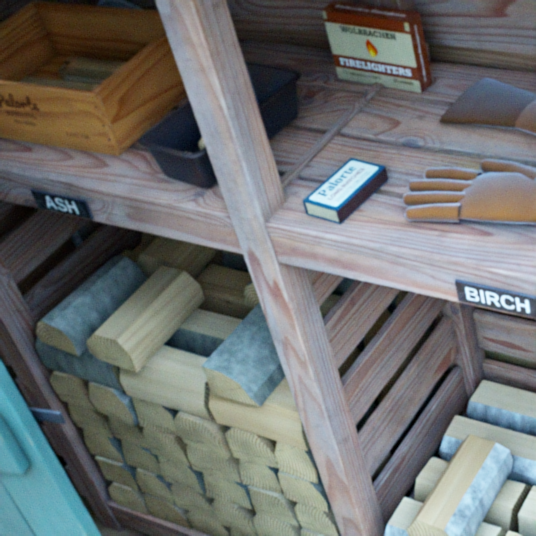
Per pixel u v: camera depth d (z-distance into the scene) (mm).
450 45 1814
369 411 2115
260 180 1541
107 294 2170
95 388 2181
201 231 1657
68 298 2146
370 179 1565
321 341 1760
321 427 1848
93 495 2502
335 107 1778
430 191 1536
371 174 1573
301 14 1922
